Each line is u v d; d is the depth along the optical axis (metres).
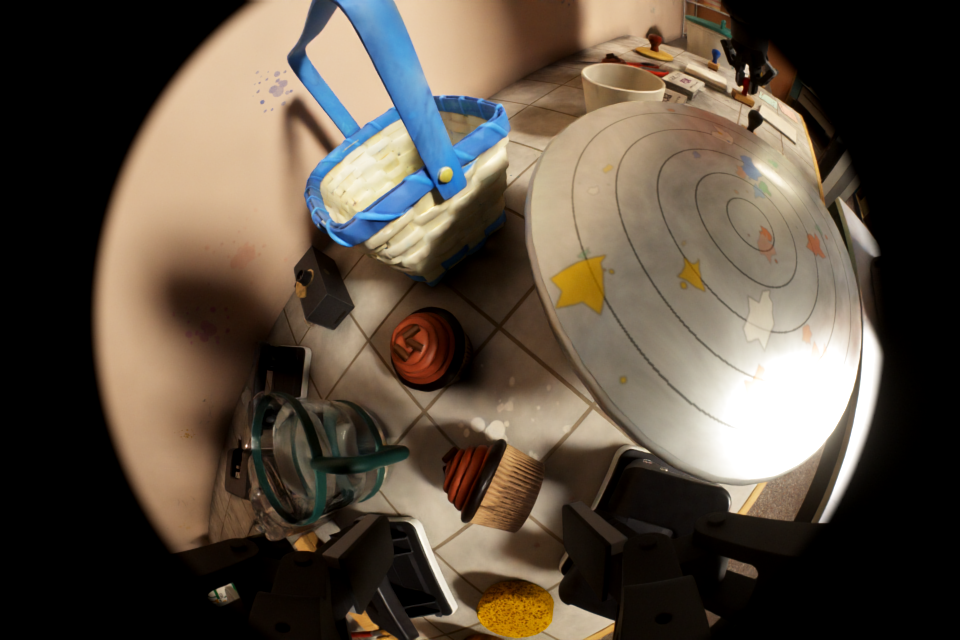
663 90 0.149
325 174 0.206
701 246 0.070
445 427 0.201
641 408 0.063
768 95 0.185
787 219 0.057
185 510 0.198
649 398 0.063
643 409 0.063
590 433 0.169
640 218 0.080
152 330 0.131
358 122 0.241
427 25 0.182
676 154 0.083
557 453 0.171
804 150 0.138
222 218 0.177
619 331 0.072
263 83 0.116
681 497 0.091
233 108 0.109
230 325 0.252
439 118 0.099
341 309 0.256
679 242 0.073
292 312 0.309
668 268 0.072
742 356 0.056
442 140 0.110
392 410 0.218
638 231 0.079
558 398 0.184
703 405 0.057
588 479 0.158
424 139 0.104
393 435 0.211
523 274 0.222
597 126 0.100
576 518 0.061
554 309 0.080
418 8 0.152
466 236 0.200
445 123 0.202
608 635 0.478
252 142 0.155
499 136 0.134
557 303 0.080
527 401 0.190
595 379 0.070
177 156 0.084
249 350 0.300
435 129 0.102
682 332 0.065
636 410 0.064
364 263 0.285
